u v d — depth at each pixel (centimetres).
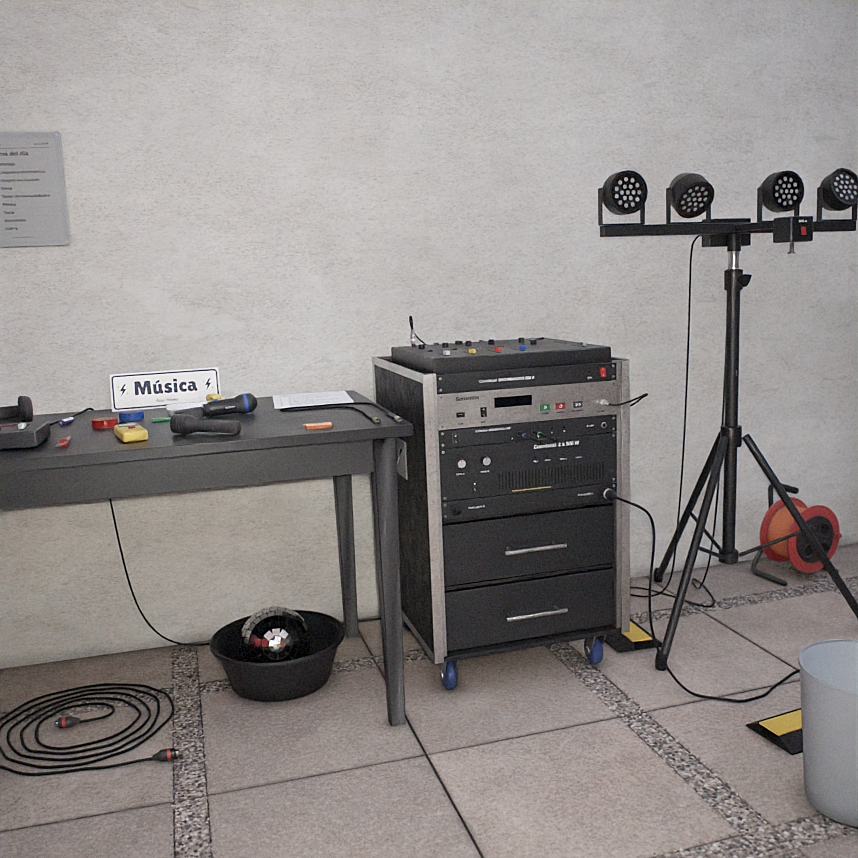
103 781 195.2
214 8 244.4
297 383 267.6
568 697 226.1
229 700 232.1
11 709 230.6
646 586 302.6
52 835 175.9
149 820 180.2
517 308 283.5
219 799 187.0
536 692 229.6
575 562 231.2
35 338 245.0
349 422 206.8
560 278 286.0
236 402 224.3
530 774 191.9
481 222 275.7
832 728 165.8
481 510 219.4
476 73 267.9
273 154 255.2
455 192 271.9
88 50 237.2
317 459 199.4
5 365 243.9
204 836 174.6
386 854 166.8
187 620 269.5
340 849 168.8
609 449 226.8
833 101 304.2
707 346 305.2
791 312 312.6
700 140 292.2
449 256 274.6
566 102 277.3
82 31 236.1
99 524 257.8
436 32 262.6
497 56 268.8
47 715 227.2
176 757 204.4
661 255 294.8
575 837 169.4
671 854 163.1
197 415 221.0
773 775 186.7
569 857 163.6
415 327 275.1
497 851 166.3
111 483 187.7
